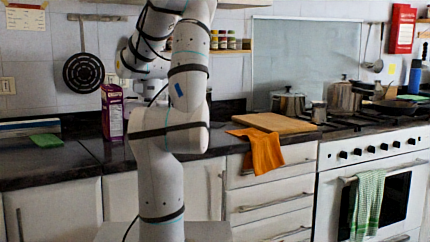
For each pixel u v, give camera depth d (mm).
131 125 1027
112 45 1872
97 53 1846
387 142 2105
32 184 1223
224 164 1602
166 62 1484
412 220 2376
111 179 1372
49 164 1314
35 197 1255
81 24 1749
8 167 1280
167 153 1072
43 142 1556
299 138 1748
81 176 1295
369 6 2674
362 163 2030
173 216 1081
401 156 2184
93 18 1792
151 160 1039
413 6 2900
